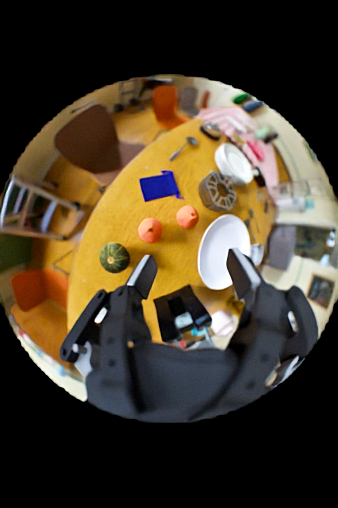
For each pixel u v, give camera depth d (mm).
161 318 176
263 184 256
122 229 206
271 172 319
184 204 229
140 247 224
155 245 232
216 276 287
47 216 380
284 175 807
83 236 183
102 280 214
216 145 209
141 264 71
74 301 197
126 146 351
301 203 686
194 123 168
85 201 688
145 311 261
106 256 156
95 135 174
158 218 222
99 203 179
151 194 204
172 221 231
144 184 195
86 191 666
